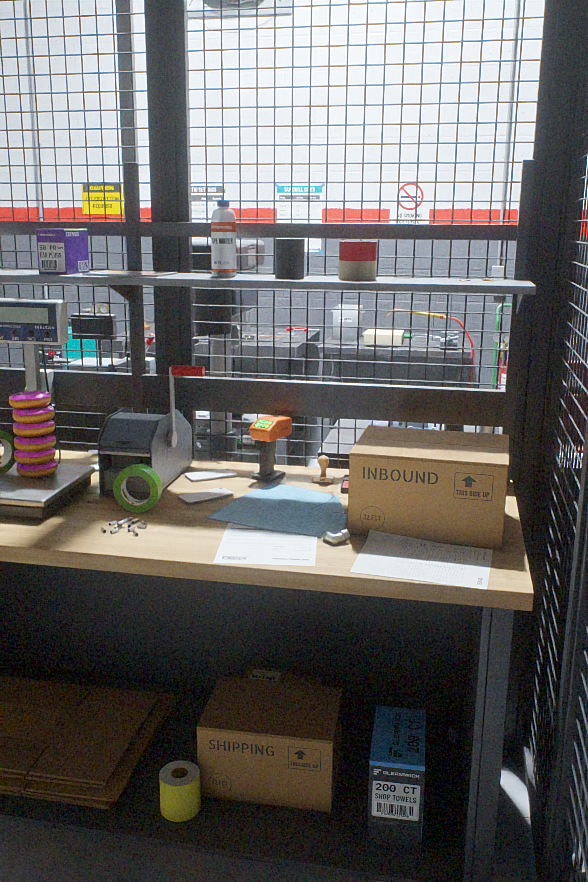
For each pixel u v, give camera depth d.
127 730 2.385
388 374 5.619
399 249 5.404
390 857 1.969
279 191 5.467
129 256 2.375
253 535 1.923
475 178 5.204
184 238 2.426
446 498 1.853
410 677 2.513
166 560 1.783
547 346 2.285
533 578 2.445
